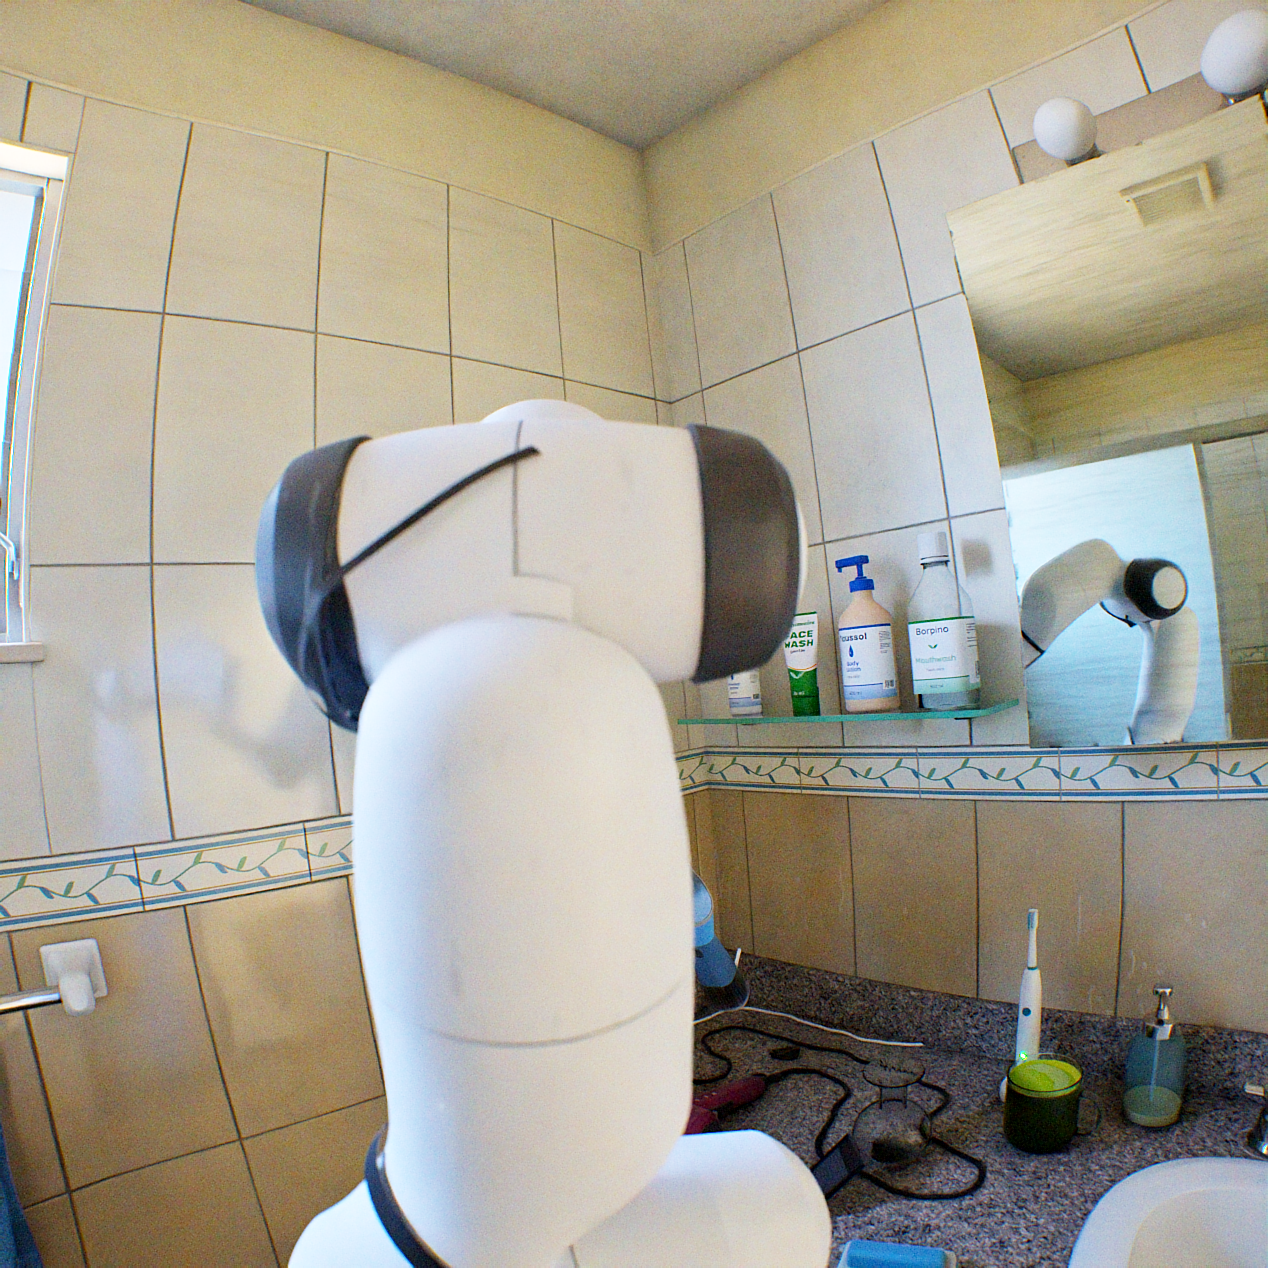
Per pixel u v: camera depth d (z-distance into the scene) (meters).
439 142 1.041
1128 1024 0.755
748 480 0.264
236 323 0.816
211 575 0.785
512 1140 0.196
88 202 0.680
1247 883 0.677
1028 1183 0.617
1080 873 0.836
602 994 0.195
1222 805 0.705
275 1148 0.735
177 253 0.761
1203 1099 0.665
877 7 0.947
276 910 0.795
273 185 0.847
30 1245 0.502
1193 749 0.733
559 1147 0.198
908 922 1.019
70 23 0.660
